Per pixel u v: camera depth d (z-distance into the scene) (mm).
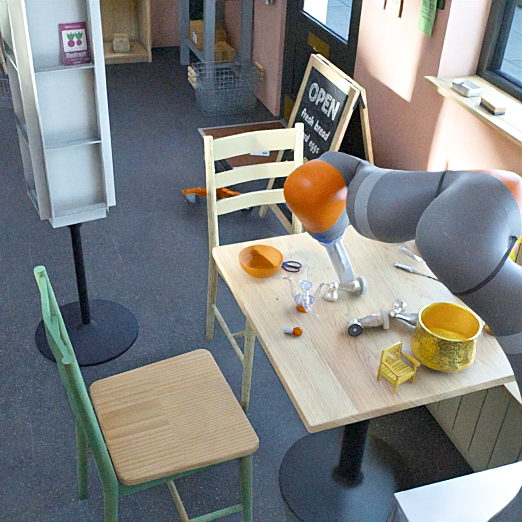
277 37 4394
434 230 1094
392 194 1239
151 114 4580
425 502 1480
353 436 2091
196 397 1910
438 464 2329
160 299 2984
